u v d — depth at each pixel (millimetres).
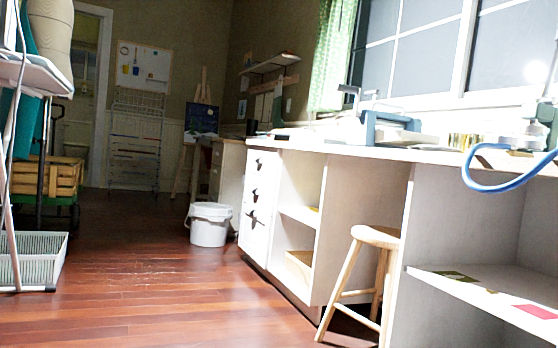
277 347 1432
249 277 2160
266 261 2060
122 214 3401
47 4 1998
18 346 1245
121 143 4564
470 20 1704
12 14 897
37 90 1718
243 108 4401
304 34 3093
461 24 1733
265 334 1521
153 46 4850
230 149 2962
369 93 1830
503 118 1432
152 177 5035
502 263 1324
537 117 1028
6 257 1632
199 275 2097
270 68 3563
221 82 5233
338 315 1787
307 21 3061
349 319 1757
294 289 1764
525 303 929
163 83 4925
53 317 1457
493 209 1274
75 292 1698
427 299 1207
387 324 1287
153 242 2633
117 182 4800
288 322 1652
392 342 1172
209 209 2625
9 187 2375
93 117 4794
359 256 1700
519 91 1498
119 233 2760
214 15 5092
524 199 1328
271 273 2126
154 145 4995
